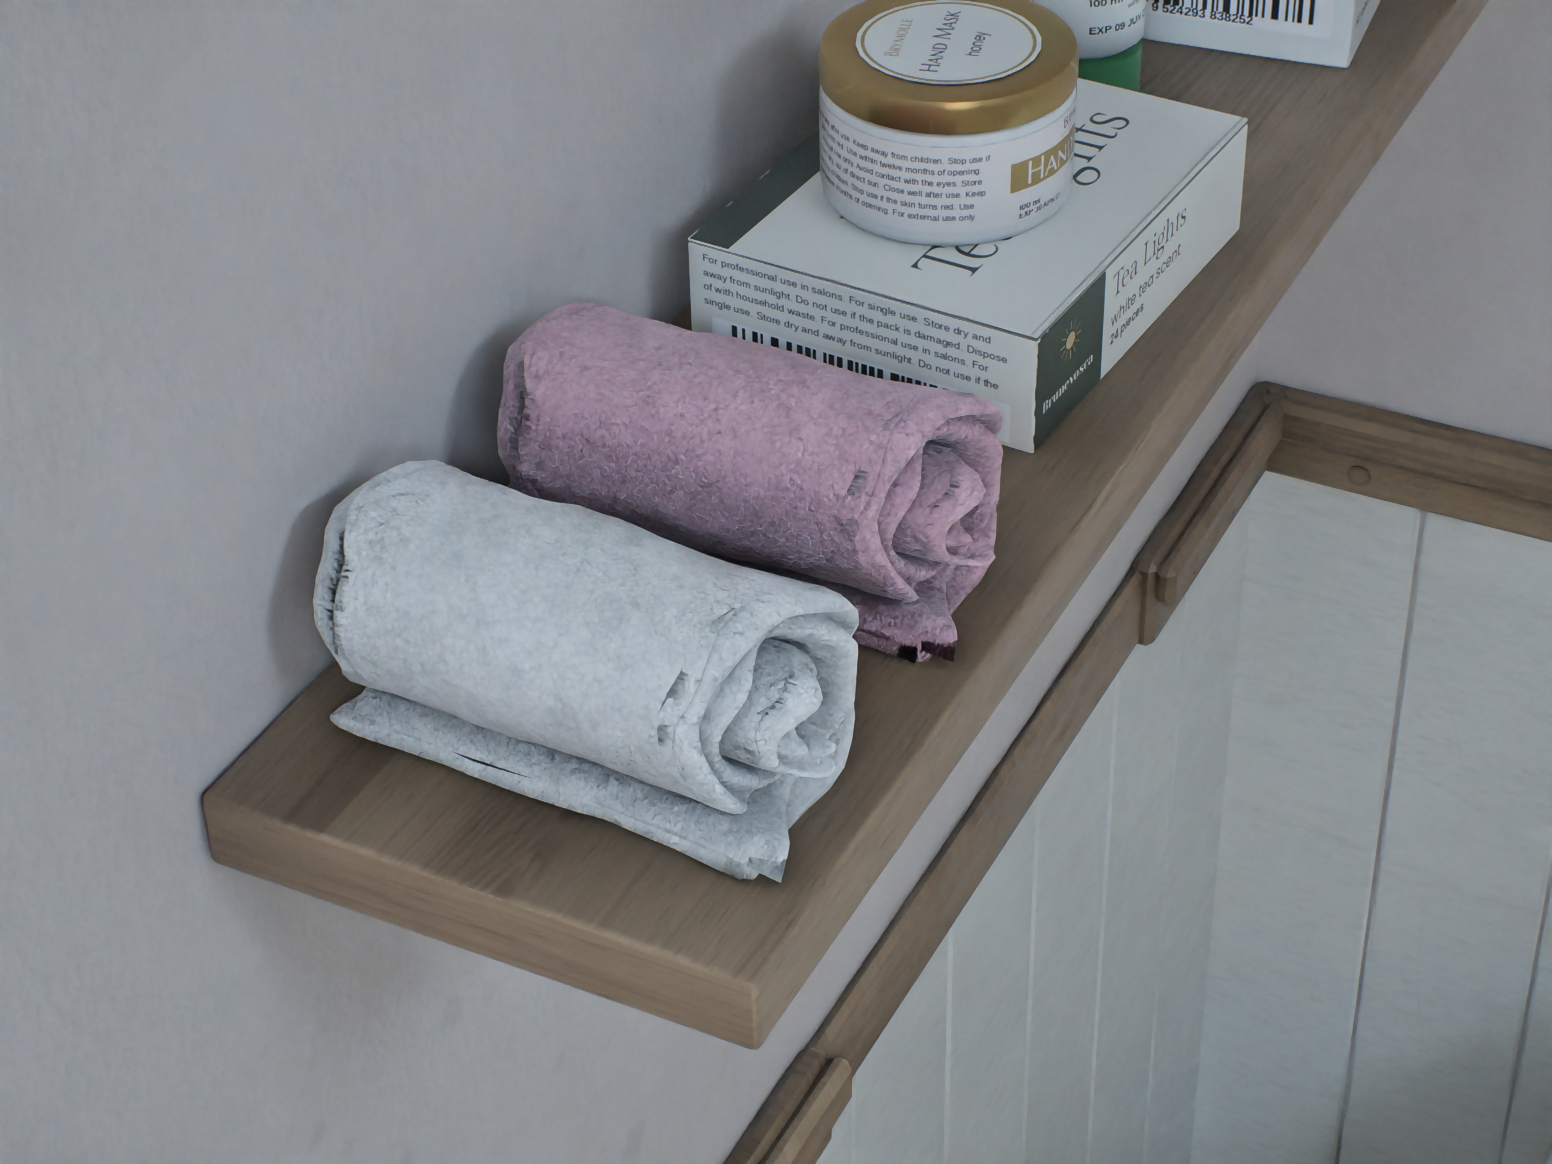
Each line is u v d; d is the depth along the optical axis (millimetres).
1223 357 884
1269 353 1528
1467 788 1617
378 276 737
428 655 700
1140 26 961
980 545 755
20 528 633
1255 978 1766
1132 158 882
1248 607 1618
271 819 712
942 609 762
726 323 860
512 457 767
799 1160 1129
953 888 1269
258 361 698
